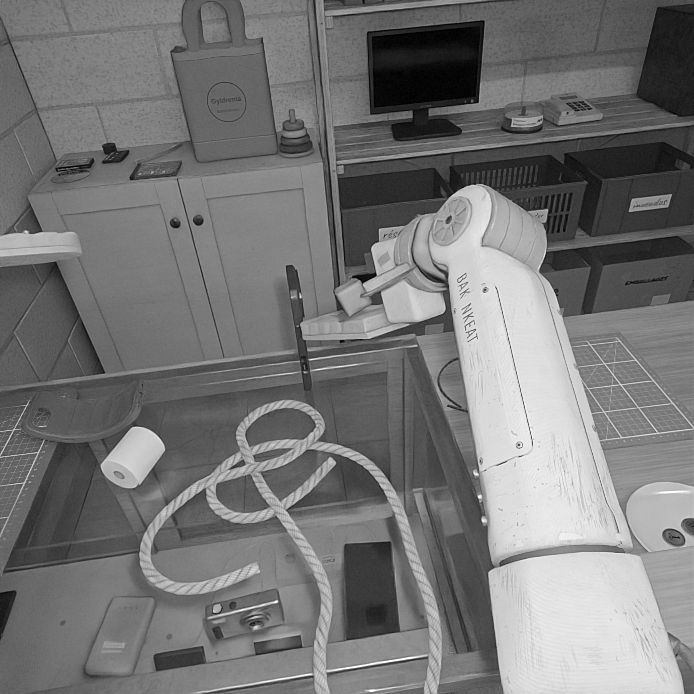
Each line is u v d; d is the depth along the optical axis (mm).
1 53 1684
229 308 1967
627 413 765
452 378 854
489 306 365
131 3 1725
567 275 2124
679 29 1769
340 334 579
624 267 2135
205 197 1715
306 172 1707
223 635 726
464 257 401
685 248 2225
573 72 2013
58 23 1732
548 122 1874
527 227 417
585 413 331
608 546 286
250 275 1907
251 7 1770
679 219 2036
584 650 248
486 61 1954
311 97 1954
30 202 1659
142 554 574
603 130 1759
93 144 1958
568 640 252
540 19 1896
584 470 302
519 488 304
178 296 1921
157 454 672
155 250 1808
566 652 250
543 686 250
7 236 469
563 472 301
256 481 638
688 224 2054
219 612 701
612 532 286
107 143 1929
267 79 1664
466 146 1728
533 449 310
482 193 408
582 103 1879
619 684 239
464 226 404
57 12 1715
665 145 2146
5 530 620
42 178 1760
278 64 1878
